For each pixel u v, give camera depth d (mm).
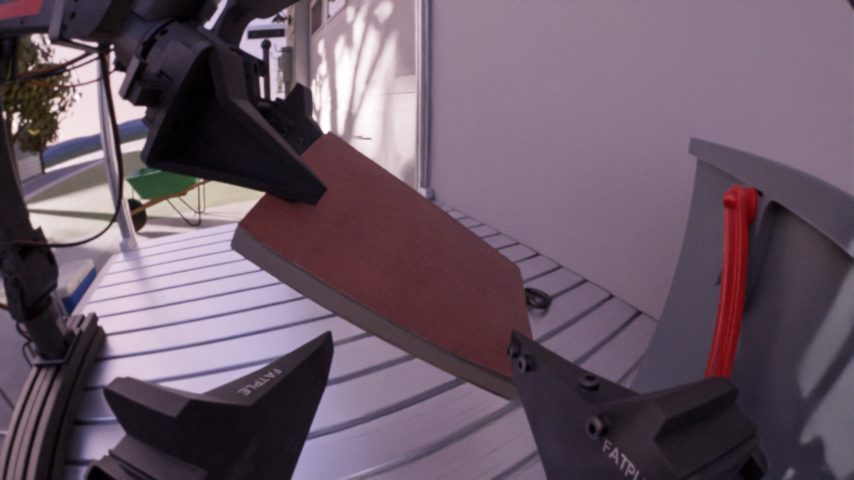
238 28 155
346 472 207
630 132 358
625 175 381
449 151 785
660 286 349
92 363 253
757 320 62
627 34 311
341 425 257
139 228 2596
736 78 190
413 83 1175
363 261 146
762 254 66
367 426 252
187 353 315
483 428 258
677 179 306
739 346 71
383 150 1532
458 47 659
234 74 113
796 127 129
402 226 181
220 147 129
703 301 124
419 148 860
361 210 168
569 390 70
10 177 144
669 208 324
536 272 506
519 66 517
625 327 371
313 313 410
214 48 97
